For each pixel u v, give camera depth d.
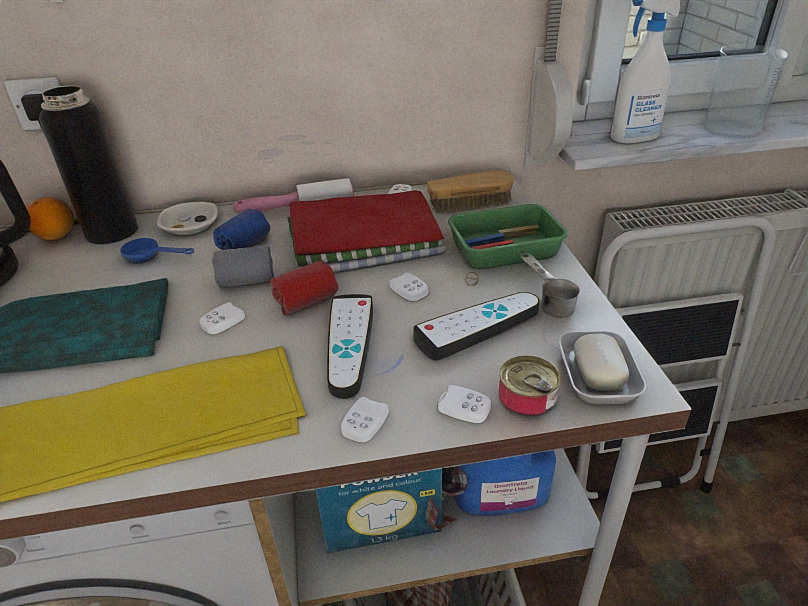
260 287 0.964
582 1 1.101
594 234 1.407
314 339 0.855
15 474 0.673
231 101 1.094
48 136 0.976
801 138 1.207
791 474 1.732
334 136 1.165
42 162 1.098
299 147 1.165
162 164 1.138
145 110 1.078
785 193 1.388
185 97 1.077
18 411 0.749
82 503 0.646
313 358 0.823
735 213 1.323
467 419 0.719
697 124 1.279
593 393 0.747
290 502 1.022
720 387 1.507
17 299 0.956
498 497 1.024
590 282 0.949
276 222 1.136
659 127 1.205
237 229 1.015
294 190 1.214
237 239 1.011
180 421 0.731
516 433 0.707
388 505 0.965
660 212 1.333
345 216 1.043
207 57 1.046
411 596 1.342
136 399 0.763
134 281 0.988
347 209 1.063
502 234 1.044
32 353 0.822
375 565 0.987
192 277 0.993
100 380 0.800
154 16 0.996
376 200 1.089
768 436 1.845
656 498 1.680
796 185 1.427
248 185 1.191
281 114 1.123
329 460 0.682
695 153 1.183
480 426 0.717
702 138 1.217
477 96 1.169
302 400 0.759
